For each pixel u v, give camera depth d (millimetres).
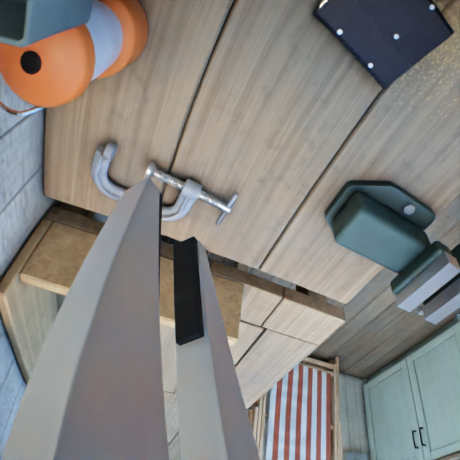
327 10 234
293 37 272
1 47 155
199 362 73
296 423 2049
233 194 434
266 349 755
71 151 364
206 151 381
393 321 2082
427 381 2075
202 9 245
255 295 606
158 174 386
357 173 404
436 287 429
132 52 246
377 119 343
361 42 257
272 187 426
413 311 1994
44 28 83
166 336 715
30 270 397
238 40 274
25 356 502
